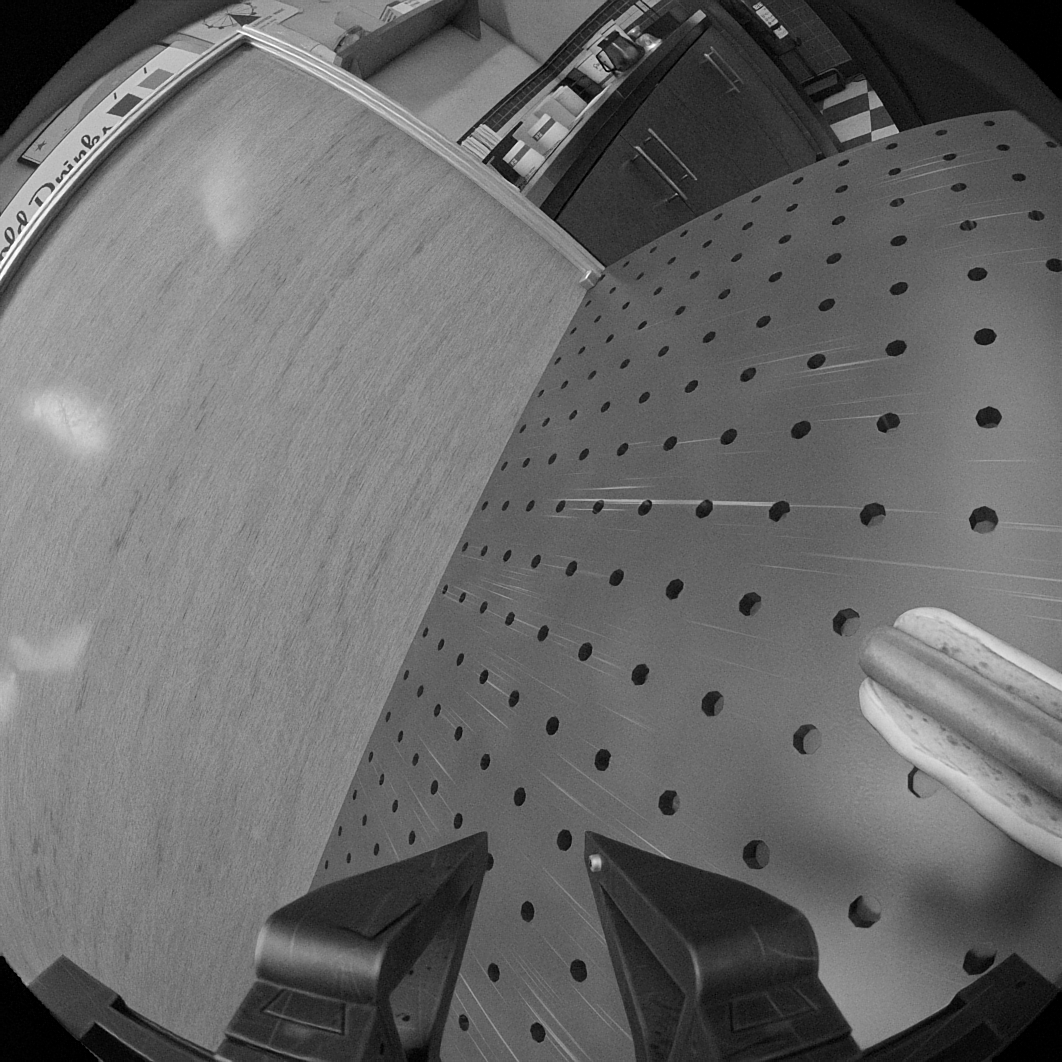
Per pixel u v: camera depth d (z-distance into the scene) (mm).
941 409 170
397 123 430
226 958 386
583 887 207
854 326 229
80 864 297
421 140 450
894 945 98
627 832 207
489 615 406
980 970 69
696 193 958
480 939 235
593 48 1085
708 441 290
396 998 66
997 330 153
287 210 391
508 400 556
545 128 889
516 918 226
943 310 182
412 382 491
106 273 299
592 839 110
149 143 284
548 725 289
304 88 365
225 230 360
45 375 280
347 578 471
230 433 395
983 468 146
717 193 1002
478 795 305
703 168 971
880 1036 78
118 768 339
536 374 573
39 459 288
